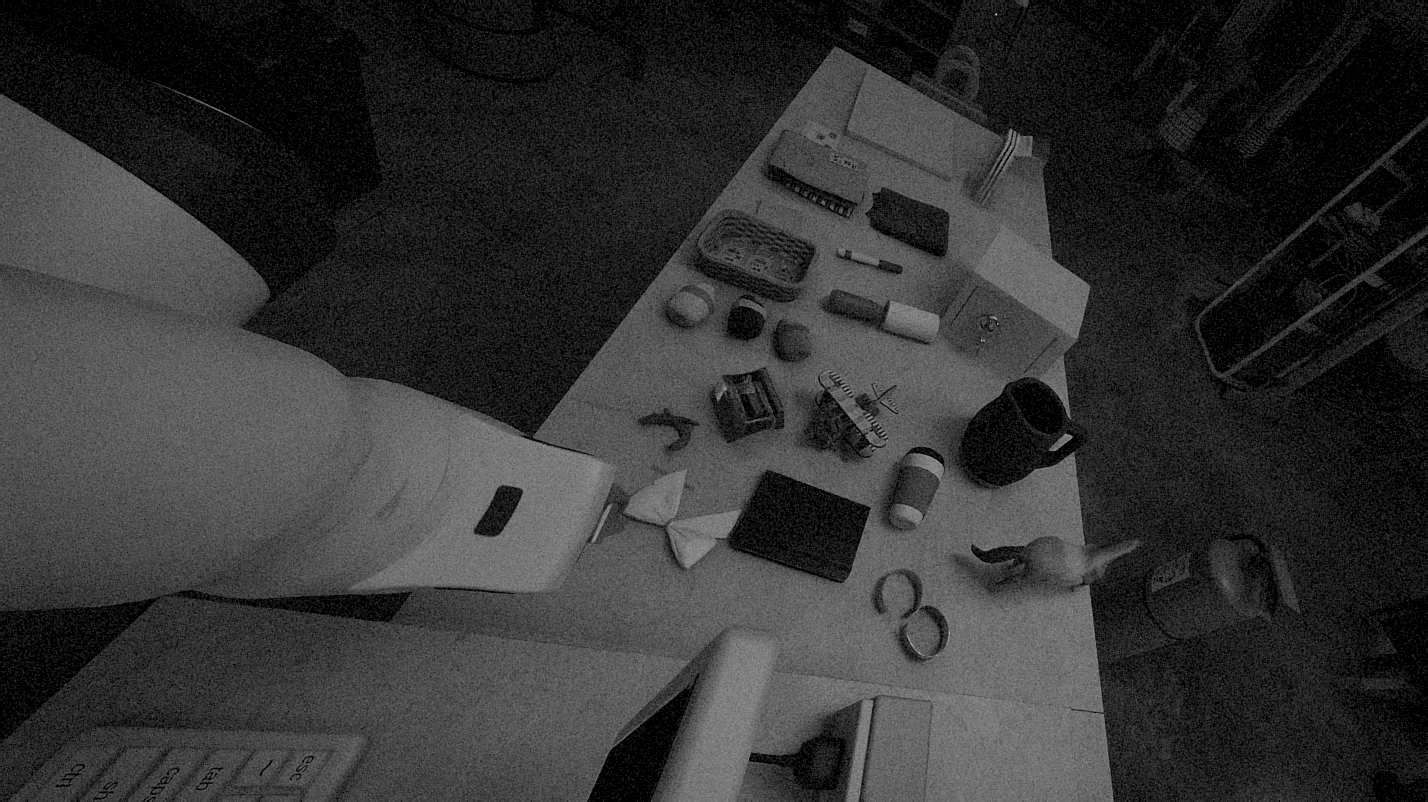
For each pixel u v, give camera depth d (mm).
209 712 331
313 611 947
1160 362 3047
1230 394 3096
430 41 1830
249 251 199
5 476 115
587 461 248
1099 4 9041
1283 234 3282
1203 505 2408
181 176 181
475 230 1536
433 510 212
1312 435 3431
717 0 3161
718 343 752
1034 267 1002
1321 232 3106
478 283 1446
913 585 671
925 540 718
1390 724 2114
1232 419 3043
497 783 369
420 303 1345
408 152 1586
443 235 1482
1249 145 4404
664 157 2107
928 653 629
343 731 351
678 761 130
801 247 912
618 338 684
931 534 728
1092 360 2709
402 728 363
